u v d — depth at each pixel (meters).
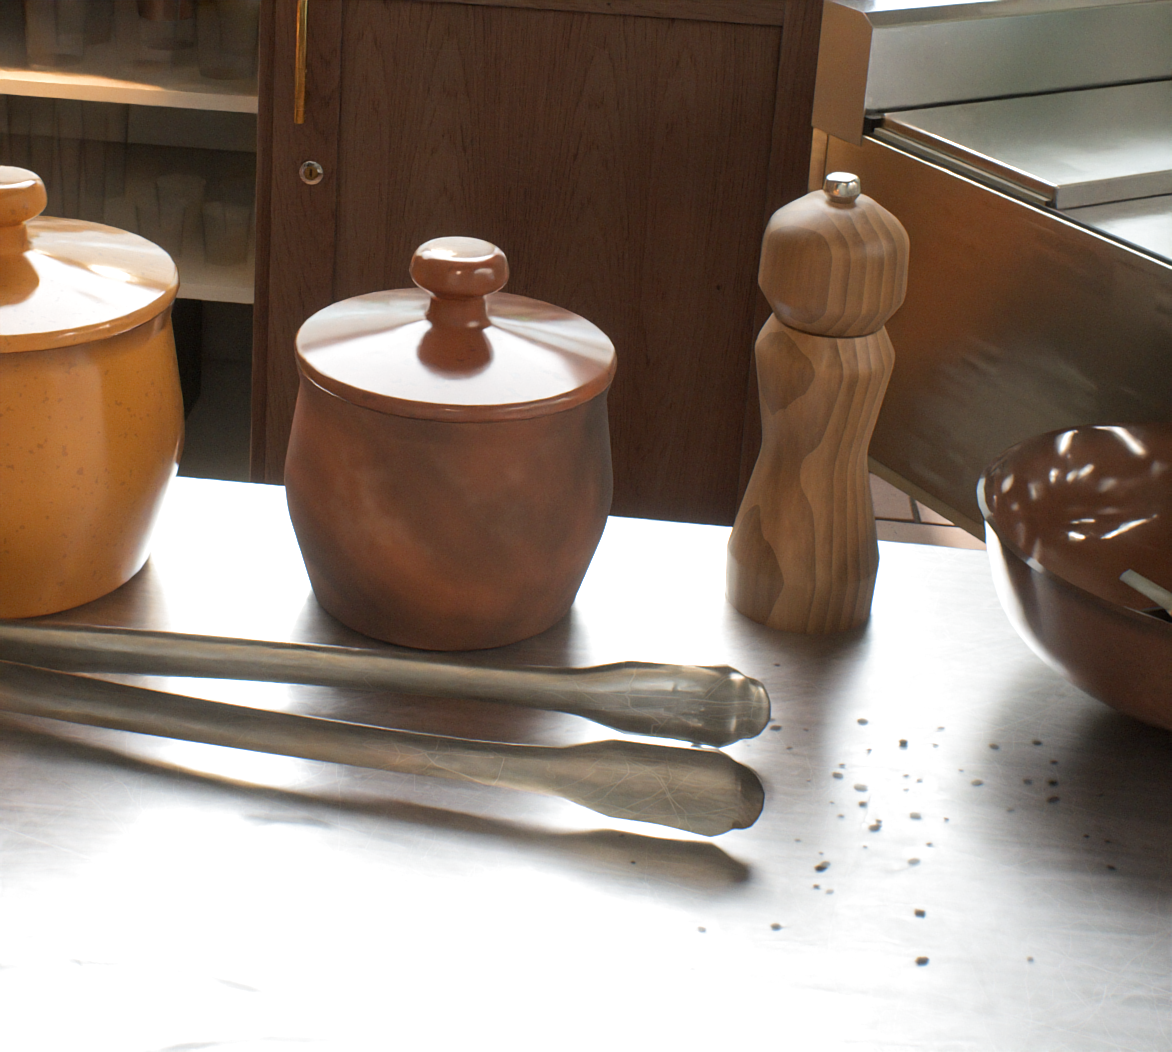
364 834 0.683
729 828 0.686
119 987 0.609
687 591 0.844
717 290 2.351
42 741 0.724
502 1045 0.594
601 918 0.648
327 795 0.702
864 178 1.915
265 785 0.706
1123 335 1.662
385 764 0.705
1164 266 1.617
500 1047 0.593
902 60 1.907
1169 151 1.831
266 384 2.452
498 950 0.632
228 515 0.887
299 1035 0.594
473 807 0.700
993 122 1.891
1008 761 0.740
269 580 0.836
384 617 0.784
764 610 0.819
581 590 0.840
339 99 2.328
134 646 0.751
